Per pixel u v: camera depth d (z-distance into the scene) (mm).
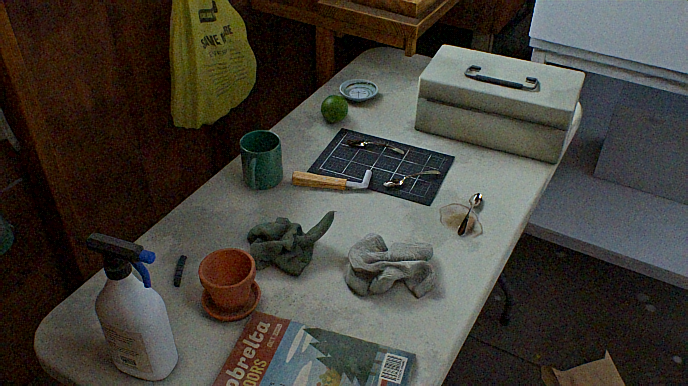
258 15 2045
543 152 1369
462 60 1449
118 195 1750
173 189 1954
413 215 1244
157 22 1666
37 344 1000
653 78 1563
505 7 2035
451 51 1483
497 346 1910
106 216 1736
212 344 1003
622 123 2023
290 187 1307
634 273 2146
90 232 1702
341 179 1303
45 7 1363
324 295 1083
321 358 976
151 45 1674
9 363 1604
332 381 945
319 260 1147
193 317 1044
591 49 1583
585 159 2256
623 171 2113
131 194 1795
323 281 1108
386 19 1565
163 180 1898
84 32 1473
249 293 1052
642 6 1470
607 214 2029
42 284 1614
